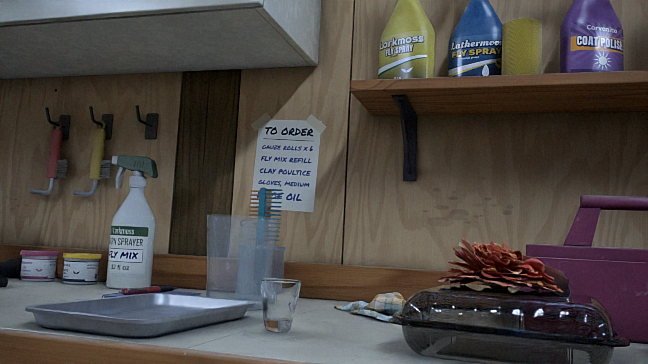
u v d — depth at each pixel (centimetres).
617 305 76.1
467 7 105.3
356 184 116.5
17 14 105.3
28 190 139.5
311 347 60.0
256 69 125.9
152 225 117.3
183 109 129.8
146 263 115.6
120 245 113.7
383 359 55.5
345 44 120.7
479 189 109.6
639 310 75.2
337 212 116.9
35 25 106.3
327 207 117.7
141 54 120.1
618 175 103.0
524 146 108.1
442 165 112.0
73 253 124.6
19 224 139.1
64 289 107.6
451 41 105.2
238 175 124.1
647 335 74.8
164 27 104.0
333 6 122.4
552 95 95.3
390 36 104.8
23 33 111.0
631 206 87.0
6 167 142.2
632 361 61.5
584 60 93.8
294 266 116.3
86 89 138.1
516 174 108.0
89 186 134.6
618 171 103.1
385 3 119.2
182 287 122.9
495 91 94.6
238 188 123.8
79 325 61.2
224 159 125.4
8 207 140.6
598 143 104.6
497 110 107.0
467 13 104.8
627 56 104.9
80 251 131.1
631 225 101.5
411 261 111.6
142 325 59.2
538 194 106.5
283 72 124.0
